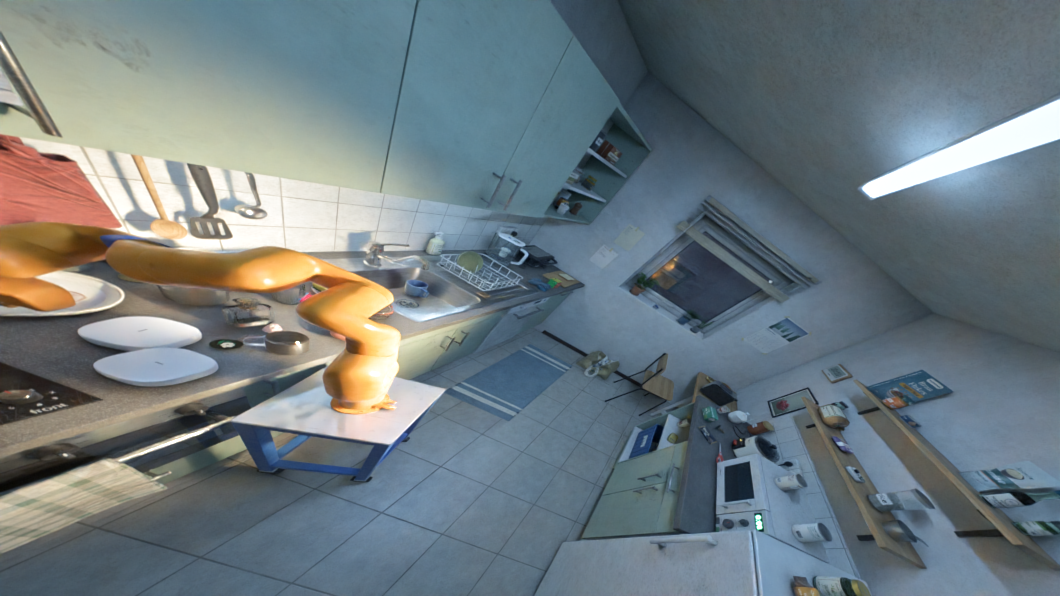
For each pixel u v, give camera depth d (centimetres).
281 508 105.2
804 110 86.8
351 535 109.7
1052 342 116.2
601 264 218.6
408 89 59.3
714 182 167.6
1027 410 110.1
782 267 192.3
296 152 56.2
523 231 196.7
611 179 176.1
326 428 75.1
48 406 49.3
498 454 165.5
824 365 221.3
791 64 73.2
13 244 37.3
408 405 91.2
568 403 228.3
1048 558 73.8
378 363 60.1
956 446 115.2
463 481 144.9
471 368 201.2
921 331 184.5
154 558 84.5
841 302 200.1
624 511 141.2
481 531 133.4
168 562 85.2
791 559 82.6
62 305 47.5
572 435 206.1
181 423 67.5
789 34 65.2
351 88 53.3
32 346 53.6
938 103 56.5
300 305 46.0
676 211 182.5
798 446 167.5
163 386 59.0
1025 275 88.0
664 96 146.9
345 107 55.2
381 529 115.5
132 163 61.4
